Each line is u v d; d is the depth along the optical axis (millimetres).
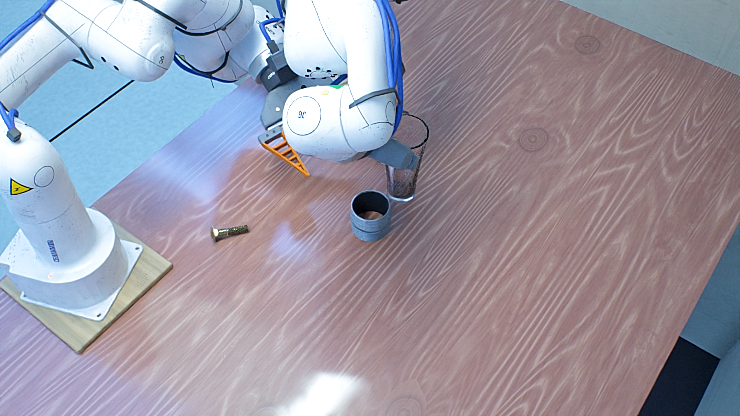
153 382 927
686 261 1046
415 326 979
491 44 1339
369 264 1040
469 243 1063
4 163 782
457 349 958
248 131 1200
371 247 1058
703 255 1052
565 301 1004
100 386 923
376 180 1136
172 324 978
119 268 982
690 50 1395
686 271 1035
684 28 1373
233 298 1004
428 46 1335
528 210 1101
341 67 797
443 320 985
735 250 1656
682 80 1283
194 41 985
